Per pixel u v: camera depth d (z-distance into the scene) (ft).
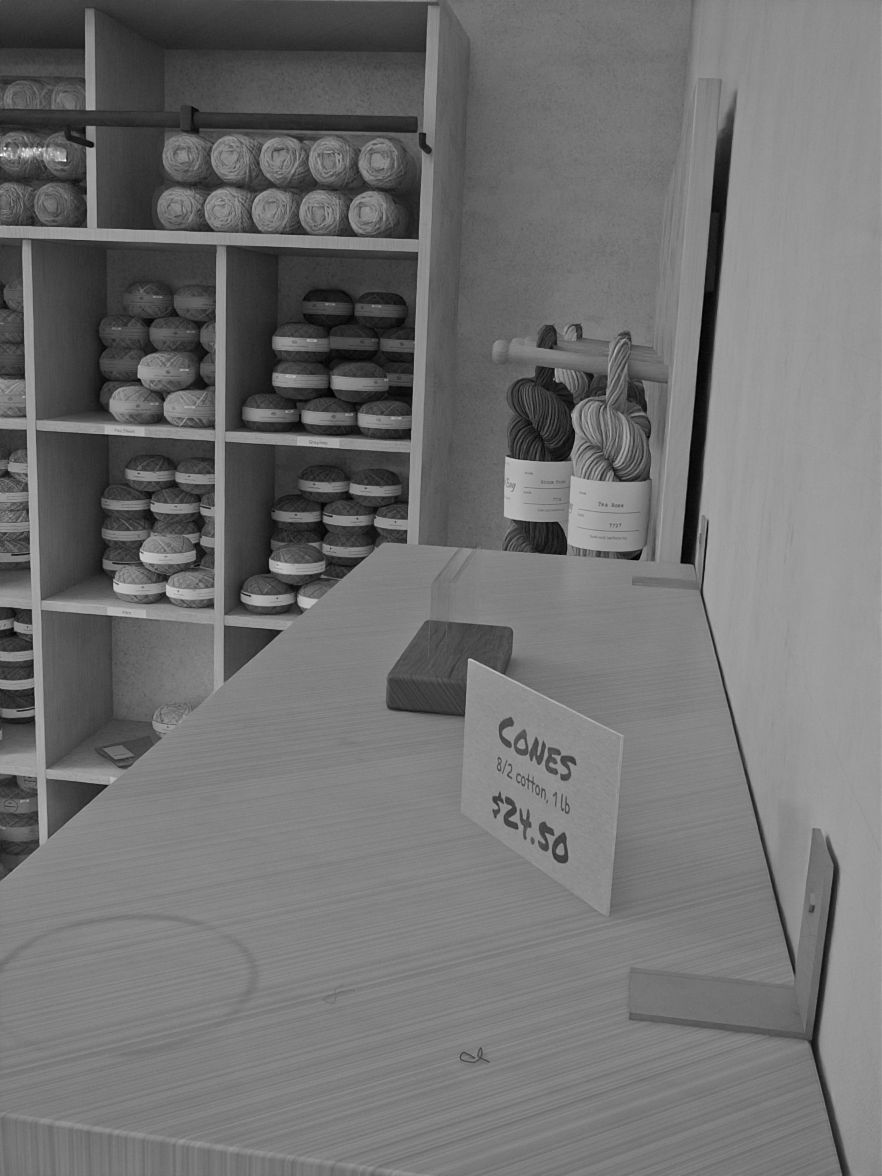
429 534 7.284
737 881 1.351
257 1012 1.059
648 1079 0.989
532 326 7.712
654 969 1.159
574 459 3.507
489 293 7.710
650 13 7.226
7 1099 0.927
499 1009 1.081
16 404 7.284
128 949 1.152
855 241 1.175
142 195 7.497
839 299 1.243
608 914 1.258
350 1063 0.993
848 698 1.045
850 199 1.220
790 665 1.392
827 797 1.105
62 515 7.644
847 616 1.078
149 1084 0.953
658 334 5.060
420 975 1.131
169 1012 1.052
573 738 1.285
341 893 1.283
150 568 7.415
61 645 7.769
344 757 1.673
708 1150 0.906
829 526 1.204
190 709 8.329
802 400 1.455
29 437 7.227
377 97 7.525
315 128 6.296
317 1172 0.879
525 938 1.207
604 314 7.630
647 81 7.308
